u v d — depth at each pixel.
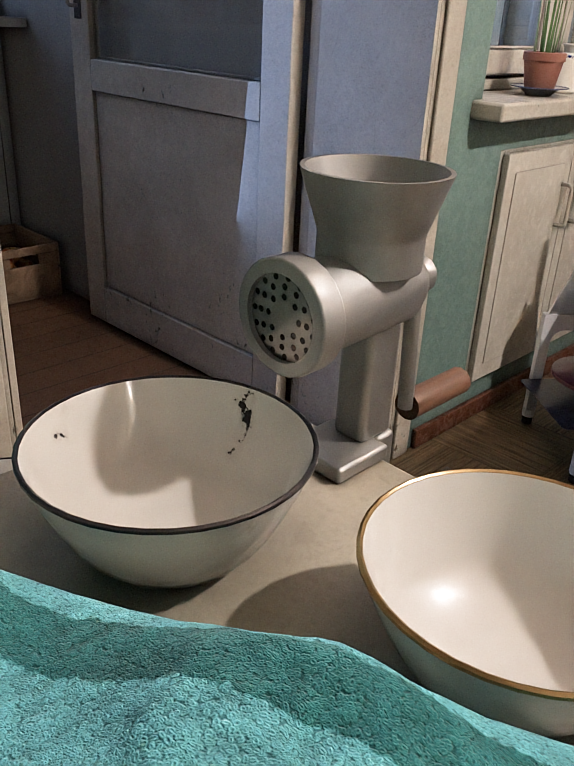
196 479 0.473
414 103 1.572
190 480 0.472
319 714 0.199
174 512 0.453
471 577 0.401
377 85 1.624
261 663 0.216
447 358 1.982
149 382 0.475
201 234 2.160
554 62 1.777
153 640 0.241
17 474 0.371
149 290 2.429
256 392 0.467
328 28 1.673
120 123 2.286
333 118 1.733
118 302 2.561
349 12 1.622
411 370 0.554
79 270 2.854
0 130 2.901
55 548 0.428
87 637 0.253
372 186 0.414
